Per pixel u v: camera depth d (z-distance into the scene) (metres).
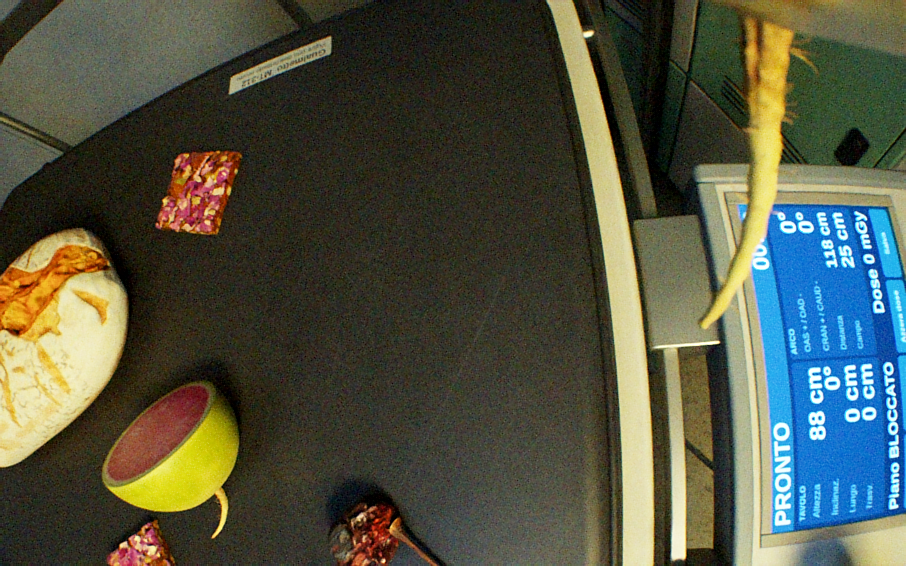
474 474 0.226
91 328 0.289
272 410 0.274
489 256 0.232
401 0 0.270
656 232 0.262
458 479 0.229
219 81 0.327
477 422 0.228
